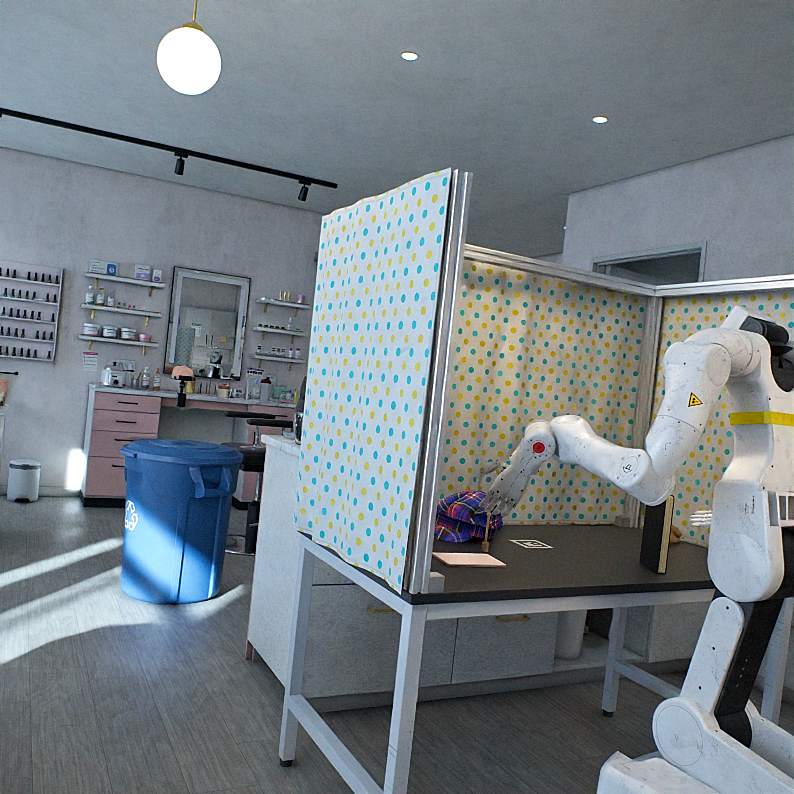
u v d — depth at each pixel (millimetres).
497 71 3344
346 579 2511
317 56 3386
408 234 1690
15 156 5551
